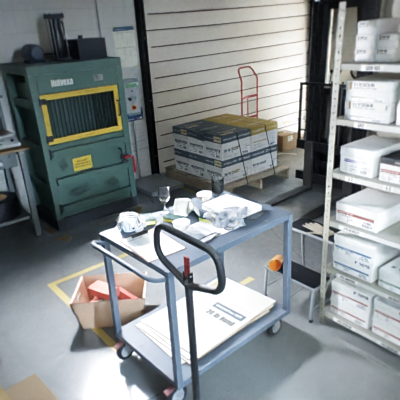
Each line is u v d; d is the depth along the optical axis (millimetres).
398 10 2427
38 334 3050
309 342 2799
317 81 4715
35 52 4138
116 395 2508
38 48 4146
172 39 5561
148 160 5870
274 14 6526
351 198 2658
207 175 5283
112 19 5069
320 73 4668
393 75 2390
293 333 2884
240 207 2605
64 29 4307
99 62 4336
